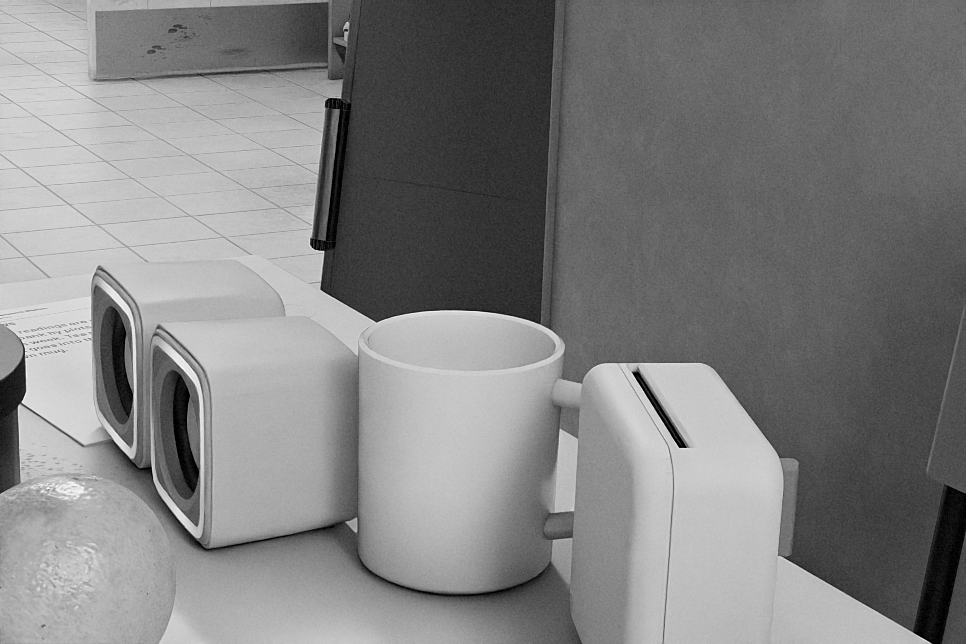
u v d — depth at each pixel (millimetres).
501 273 2456
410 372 740
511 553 764
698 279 1661
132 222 4204
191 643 723
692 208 1657
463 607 760
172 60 5785
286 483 795
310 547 808
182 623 738
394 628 740
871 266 1464
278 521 799
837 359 1511
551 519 776
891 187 1434
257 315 872
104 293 890
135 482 868
